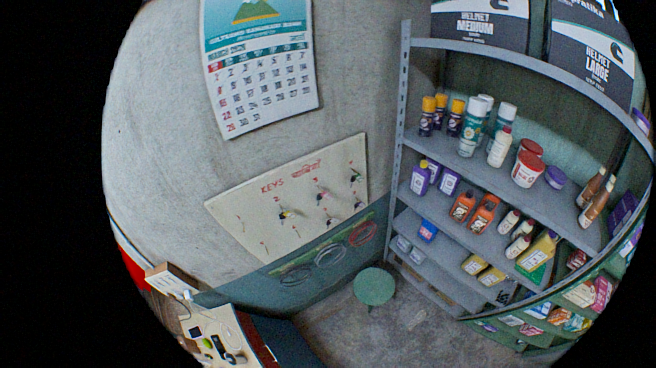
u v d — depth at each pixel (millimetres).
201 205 269
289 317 856
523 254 406
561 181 331
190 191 238
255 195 377
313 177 499
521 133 553
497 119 477
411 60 593
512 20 240
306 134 443
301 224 542
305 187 492
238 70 245
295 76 344
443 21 386
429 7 517
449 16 364
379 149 695
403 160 874
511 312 394
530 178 360
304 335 735
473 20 320
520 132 556
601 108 198
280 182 422
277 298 644
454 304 890
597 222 175
